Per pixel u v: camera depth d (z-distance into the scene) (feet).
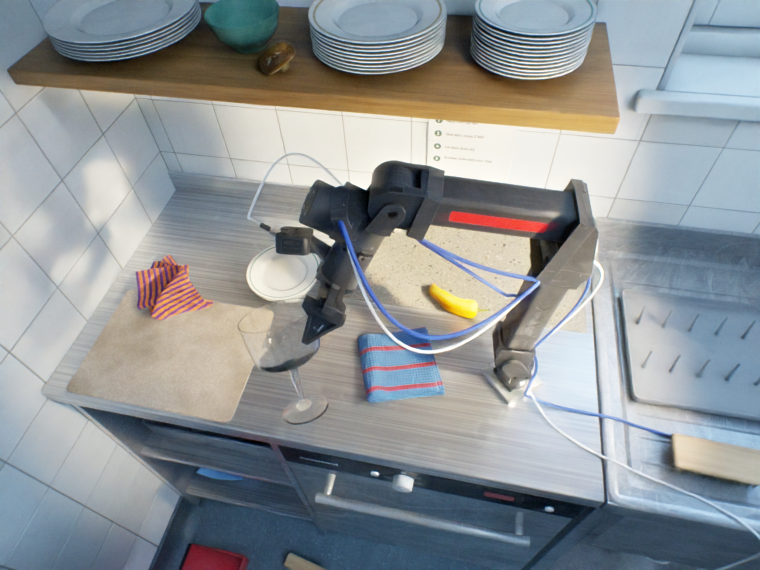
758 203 3.477
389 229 2.078
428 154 3.713
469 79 2.475
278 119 3.772
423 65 2.576
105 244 3.784
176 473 5.135
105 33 2.711
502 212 2.010
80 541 3.940
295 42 2.785
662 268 3.773
